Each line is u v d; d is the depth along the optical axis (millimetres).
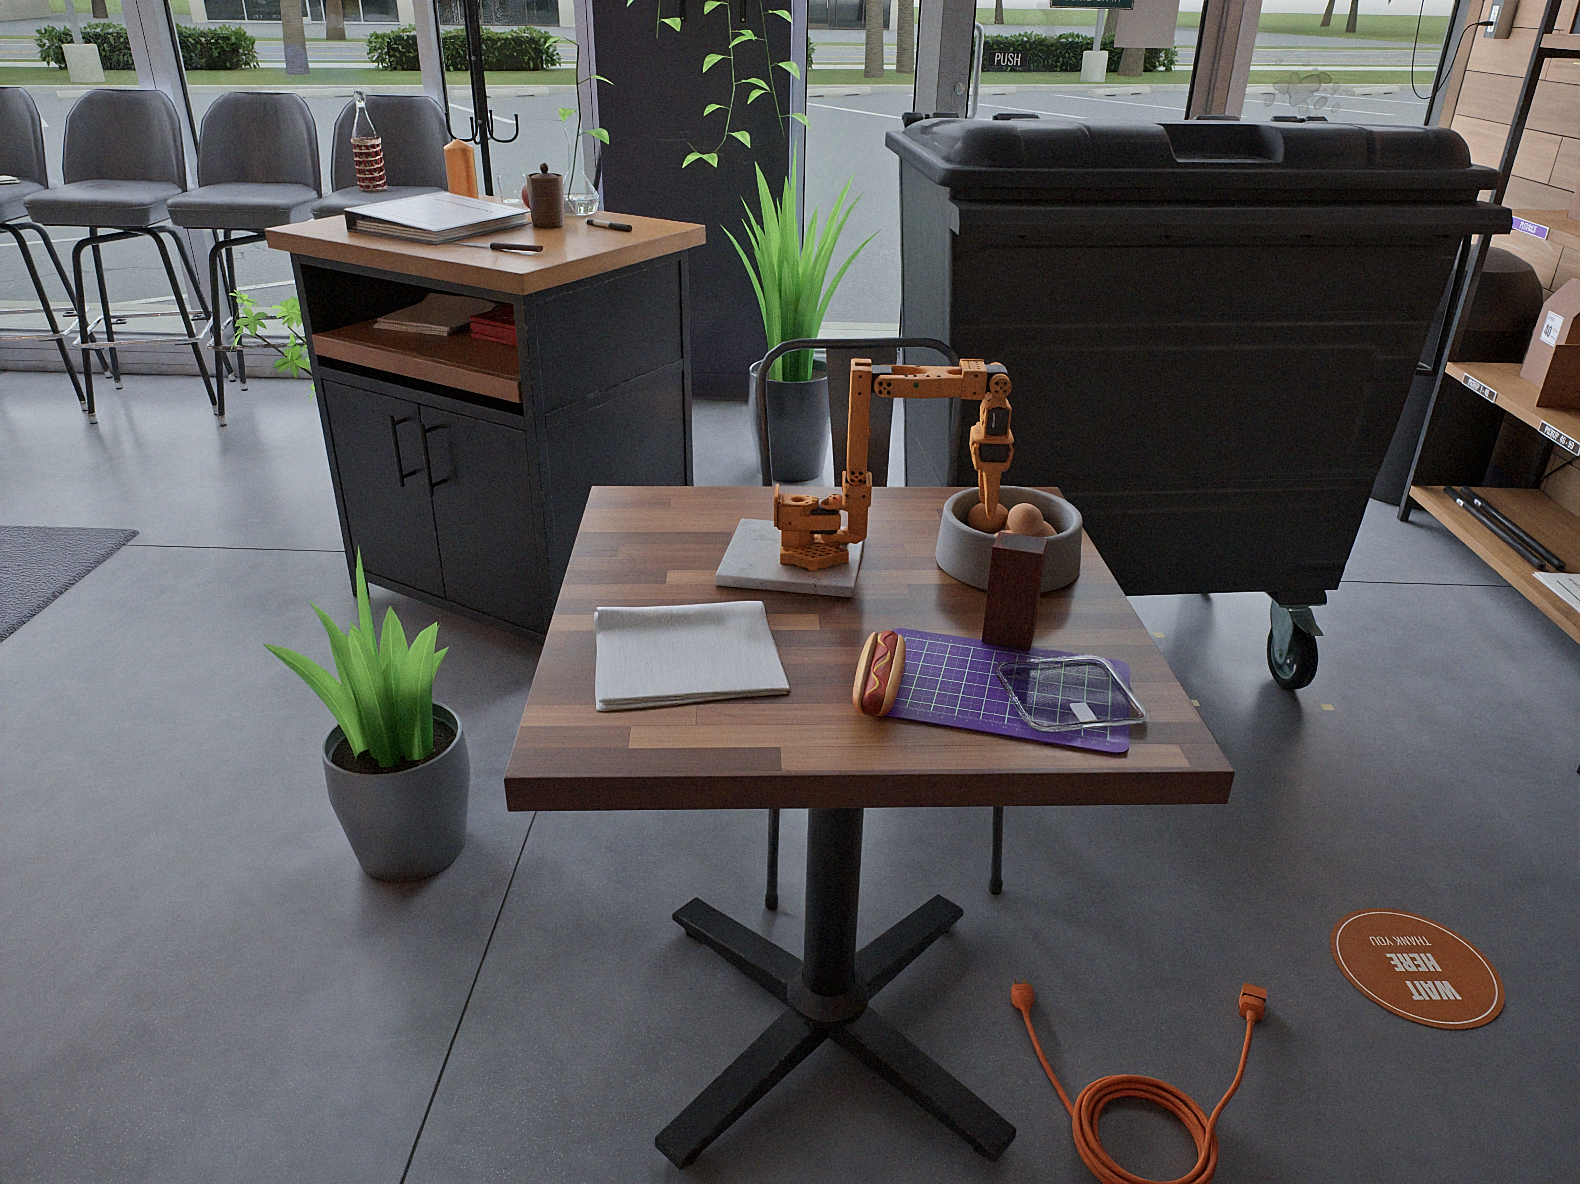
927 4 3806
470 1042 1698
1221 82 3895
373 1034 1708
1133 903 1983
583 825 2139
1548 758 2385
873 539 1536
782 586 1394
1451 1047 1723
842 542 1477
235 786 2223
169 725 2399
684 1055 1685
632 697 1176
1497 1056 1710
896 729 1144
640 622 1307
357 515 2769
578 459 2481
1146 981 1827
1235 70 3871
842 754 1105
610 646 1266
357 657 1756
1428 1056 1708
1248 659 2718
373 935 1884
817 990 1651
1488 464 3534
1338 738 2436
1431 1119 1612
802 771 1080
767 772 1078
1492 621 2907
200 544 3162
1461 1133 1593
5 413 4067
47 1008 1739
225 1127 1565
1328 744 2415
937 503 1648
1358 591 3040
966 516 1518
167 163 3942
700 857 2067
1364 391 2325
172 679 2556
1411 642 2805
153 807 2163
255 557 3098
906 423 2771
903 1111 1607
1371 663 2713
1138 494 2388
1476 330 3268
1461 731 2467
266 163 3985
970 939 1901
